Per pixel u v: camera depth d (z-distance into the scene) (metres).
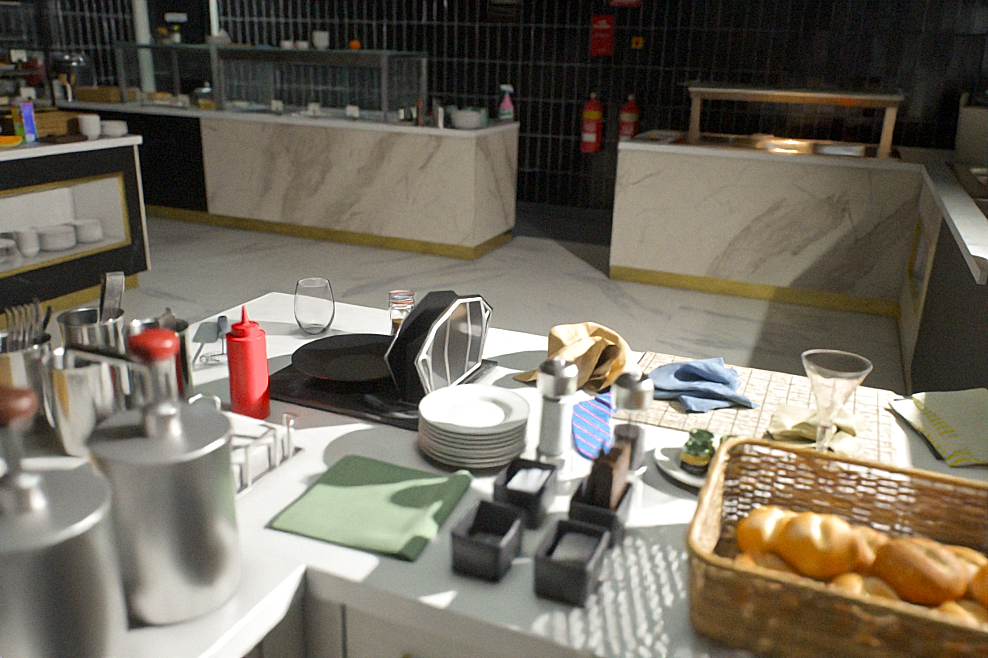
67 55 7.172
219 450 0.821
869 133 6.250
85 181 4.500
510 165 6.259
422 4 7.333
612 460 0.972
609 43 6.751
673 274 5.335
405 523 1.020
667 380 1.440
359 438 1.247
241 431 1.174
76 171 4.442
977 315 2.384
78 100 6.943
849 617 0.755
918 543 0.860
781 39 6.296
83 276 4.589
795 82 6.346
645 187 5.236
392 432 1.269
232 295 4.924
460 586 0.915
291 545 0.980
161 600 0.830
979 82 5.882
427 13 7.339
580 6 6.807
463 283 5.311
